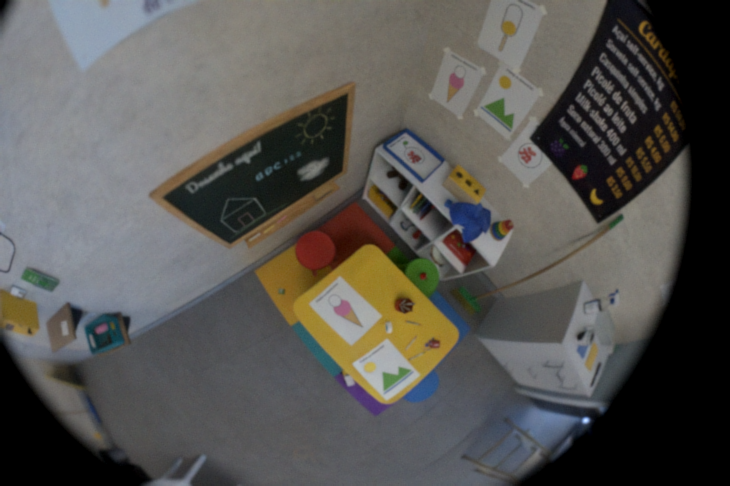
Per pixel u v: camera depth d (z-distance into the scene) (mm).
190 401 692
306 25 445
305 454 506
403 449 478
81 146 237
